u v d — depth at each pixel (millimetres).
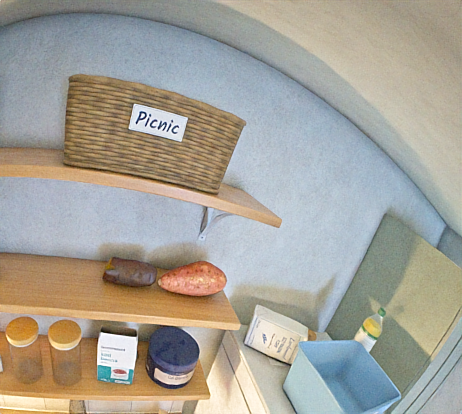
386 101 365
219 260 852
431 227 1033
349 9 149
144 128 390
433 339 712
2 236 590
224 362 968
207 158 460
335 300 1132
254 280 939
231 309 756
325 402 614
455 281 628
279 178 731
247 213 529
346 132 673
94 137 376
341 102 534
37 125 466
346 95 469
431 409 1147
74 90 315
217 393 1007
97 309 573
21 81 379
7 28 242
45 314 529
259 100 577
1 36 251
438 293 696
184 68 490
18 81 375
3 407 938
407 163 664
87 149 385
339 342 799
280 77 543
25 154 416
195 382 893
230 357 927
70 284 608
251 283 944
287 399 756
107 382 774
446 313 665
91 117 351
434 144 375
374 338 828
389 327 896
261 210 551
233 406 885
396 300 868
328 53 315
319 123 643
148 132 397
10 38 276
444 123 257
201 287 701
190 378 871
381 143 662
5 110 406
